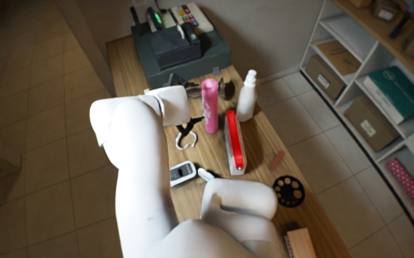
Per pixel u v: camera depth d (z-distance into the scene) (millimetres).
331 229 728
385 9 1279
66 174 1859
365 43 1592
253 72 757
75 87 2369
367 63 1495
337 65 1806
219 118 978
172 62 977
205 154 894
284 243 717
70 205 1721
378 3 1291
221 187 509
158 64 960
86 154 1949
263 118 967
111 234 1602
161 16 1138
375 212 1575
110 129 419
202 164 873
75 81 2416
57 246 1561
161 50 918
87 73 2468
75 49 2707
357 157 1810
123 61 1193
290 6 1581
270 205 489
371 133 1680
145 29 1156
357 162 1788
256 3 1460
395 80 1467
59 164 1910
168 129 961
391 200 1608
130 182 312
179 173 801
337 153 1839
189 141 927
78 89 2351
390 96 1397
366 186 1682
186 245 214
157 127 363
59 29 2974
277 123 2016
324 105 2092
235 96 1035
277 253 375
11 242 1569
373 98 1528
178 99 569
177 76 595
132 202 301
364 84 1584
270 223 432
